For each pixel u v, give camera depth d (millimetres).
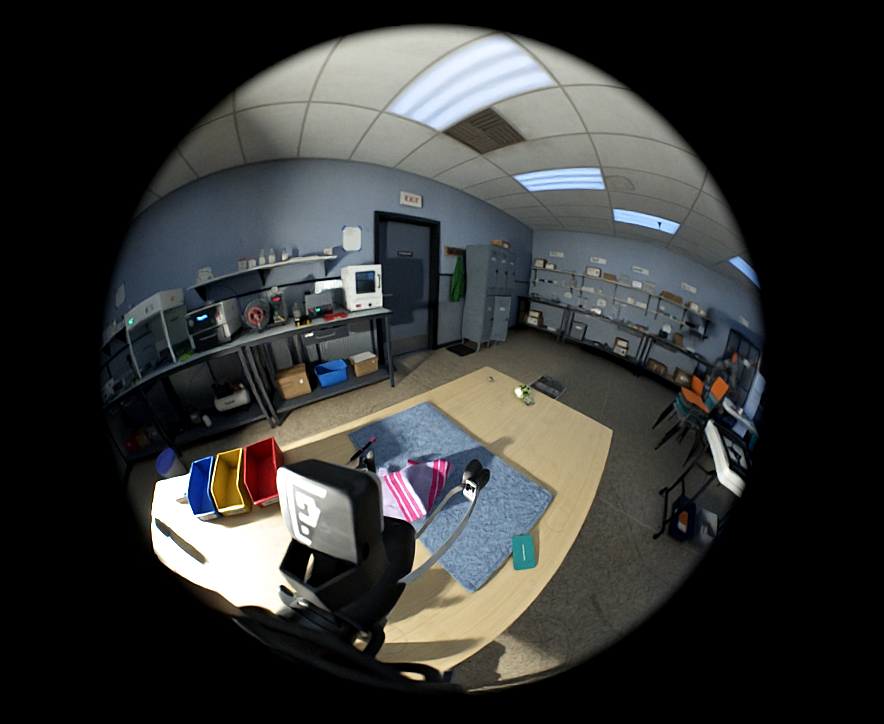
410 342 3084
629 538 476
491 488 430
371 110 613
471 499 177
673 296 1644
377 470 476
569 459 485
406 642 92
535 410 726
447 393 841
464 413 721
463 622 136
